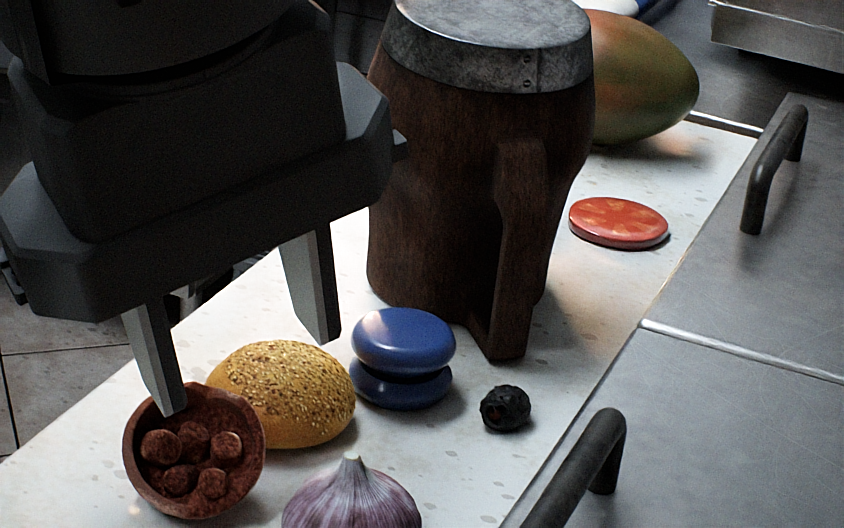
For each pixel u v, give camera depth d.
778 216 0.902
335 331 0.475
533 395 0.771
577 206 0.975
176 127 0.383
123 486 0.665
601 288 0.889
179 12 0.344
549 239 0.830
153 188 0.390
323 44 0.394
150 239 0.396
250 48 0.377
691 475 0.637
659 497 0.620
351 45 2.641
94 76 0.367
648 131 1.056
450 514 0.671
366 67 2.646
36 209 0.406
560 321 0.847
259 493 0.671
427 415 0.745
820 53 1.128
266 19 0.360
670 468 0.641
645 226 0.957
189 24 0.347
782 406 0.697
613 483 0.618
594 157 1.077
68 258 0.389
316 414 0.696
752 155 0.992
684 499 0.620
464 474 0.701
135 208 0.391
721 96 1.231
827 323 0.779
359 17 2.612
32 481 0.660
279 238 0.419
